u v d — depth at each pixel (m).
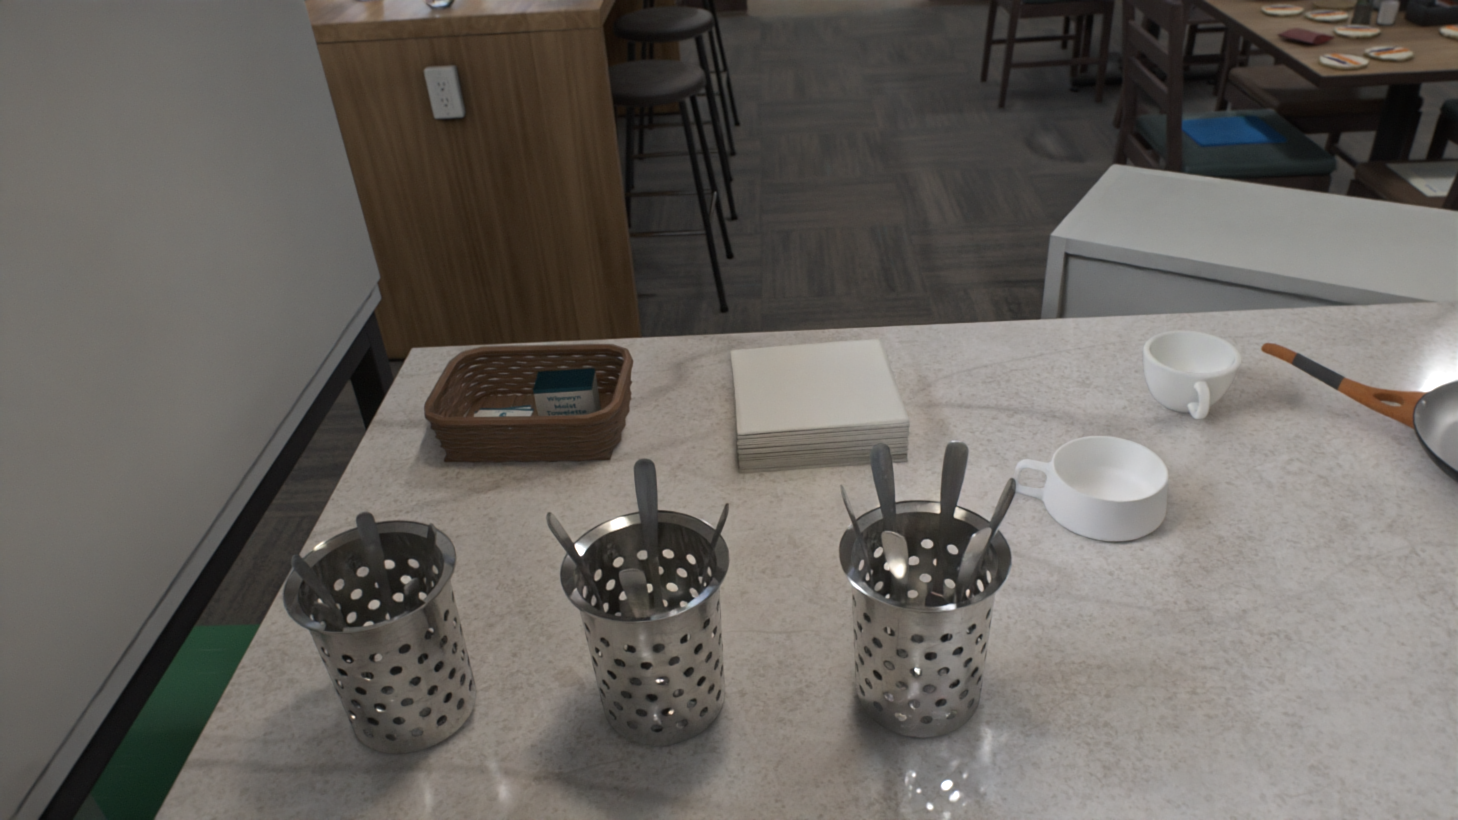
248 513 1.115
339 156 1.338
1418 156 3.899
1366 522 0.924
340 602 0.778
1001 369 1.167
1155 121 2.968
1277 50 2.520
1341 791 0.703
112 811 1.509
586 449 1.049
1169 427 1.059
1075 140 4.234
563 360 1.150
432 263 2.857
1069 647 0.822
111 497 0.868
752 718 0.781
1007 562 0.707
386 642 0.705
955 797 0.715
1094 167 3.982
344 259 1.342
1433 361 1.133
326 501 2.495
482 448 1.057
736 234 3.649
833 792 0.724
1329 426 1.045
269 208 1.152
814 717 0.778
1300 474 0.985
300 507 2.481
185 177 0.993
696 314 3.176
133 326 0.906
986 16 5.962
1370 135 4.102
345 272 1.344
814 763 0.744
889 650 0.714
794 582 0.900
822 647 0.836
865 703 0.770
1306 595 0.854
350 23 2.510
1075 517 0.920
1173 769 0.724
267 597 2.225
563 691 0.813
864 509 0.977
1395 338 1.176
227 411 1.051
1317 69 2.362
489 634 0.868
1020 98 4.713
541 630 0.869
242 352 1.084
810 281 3.318
